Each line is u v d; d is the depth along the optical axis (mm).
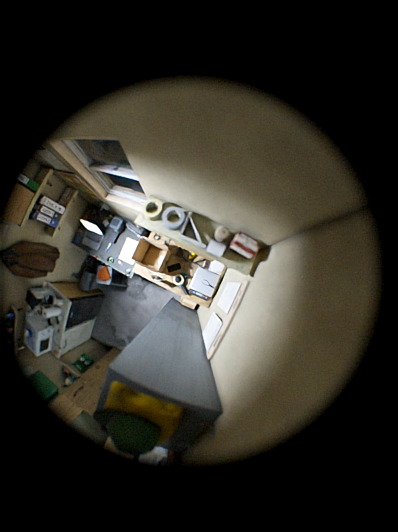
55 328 1249
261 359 340
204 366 598
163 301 2162
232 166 310
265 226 501
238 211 504
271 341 343
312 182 216
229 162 301
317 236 316
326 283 239
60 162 562
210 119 198
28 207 643
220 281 1381
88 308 1746
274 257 547
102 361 1613
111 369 339
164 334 766
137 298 2165
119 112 217
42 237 1028
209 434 295
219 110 170
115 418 247
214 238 676
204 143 271
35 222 875
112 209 1372
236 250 634
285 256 465
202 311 1542
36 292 1028
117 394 289
